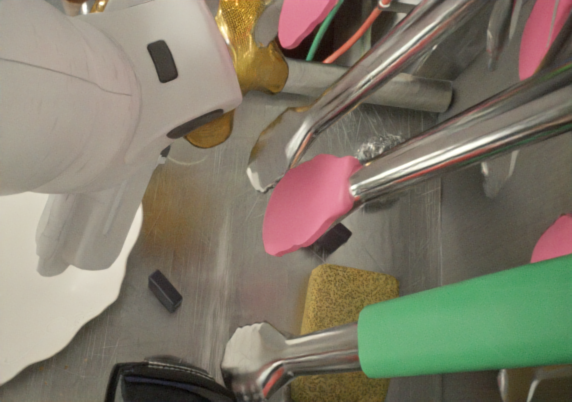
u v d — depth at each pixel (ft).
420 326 0.690
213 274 2.377
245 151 2.528
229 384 1.196
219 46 1.154
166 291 2.156
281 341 1.024
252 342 1.119
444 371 0.662
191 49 1.145
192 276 2.368
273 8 1.349
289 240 1.010
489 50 1.507
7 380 2.081
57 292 2.273
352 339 0.826
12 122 0.788
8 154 0.814
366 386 2.168
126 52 1.137
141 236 2.395
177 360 2.014
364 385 2.168
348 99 1.009
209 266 2.384
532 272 0.563
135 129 1.128
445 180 2.529
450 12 0.790
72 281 2.286
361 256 2.446
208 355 2.292
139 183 1.525
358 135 2.591
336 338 0.866
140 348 2.278
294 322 2.352
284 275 2.399
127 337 2.285
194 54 1.144
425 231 2.498
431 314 0.676
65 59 0.876
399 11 3.128
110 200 1.398
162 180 2.464
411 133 2.614
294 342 0.982
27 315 2.238
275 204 1.096
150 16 1.151
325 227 0.937
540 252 1.080
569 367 0.920
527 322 0.558
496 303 0.594
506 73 2.147
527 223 1.909
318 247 2.442
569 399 1.620
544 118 0.596
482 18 2.166
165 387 1.417
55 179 1.045
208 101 1.140
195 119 1.148
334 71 2.518
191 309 2.333
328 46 5.557
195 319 2.324
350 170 0.903
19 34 0.791
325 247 2.434
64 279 2.293
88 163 1.060
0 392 2.197
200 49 1.146
